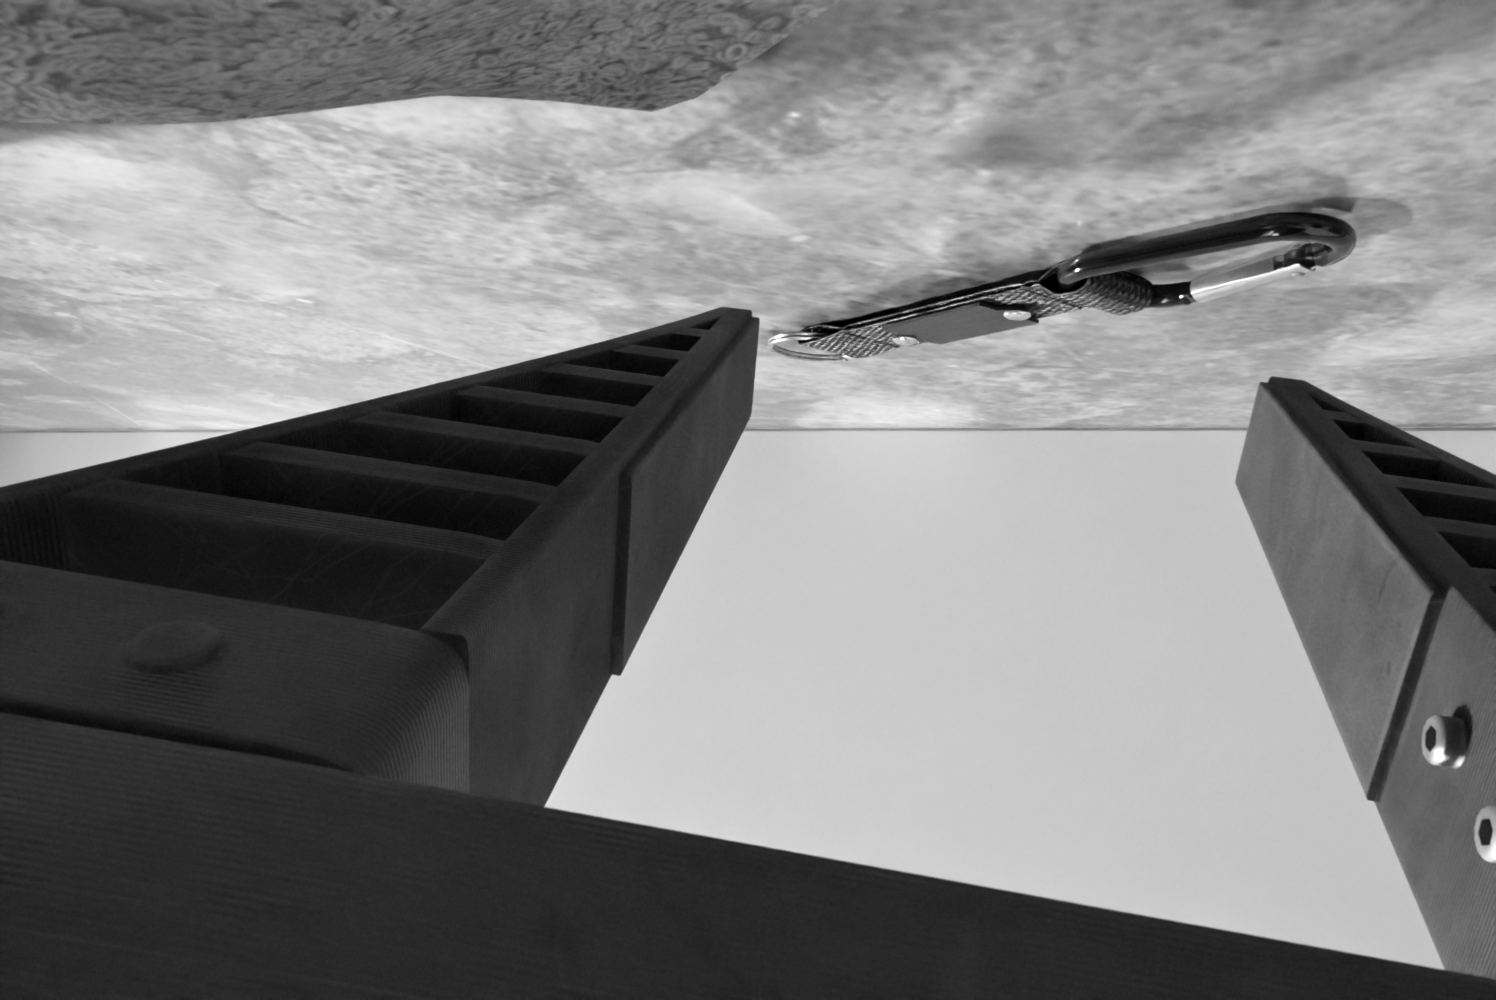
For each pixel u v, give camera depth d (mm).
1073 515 296
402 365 289
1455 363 216
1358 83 120
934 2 111
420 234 190
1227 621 278
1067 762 287
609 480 96
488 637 72
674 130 143
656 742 332
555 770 92
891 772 304
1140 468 291
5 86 81
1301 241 163
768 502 330
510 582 76
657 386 119
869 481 319
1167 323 205
